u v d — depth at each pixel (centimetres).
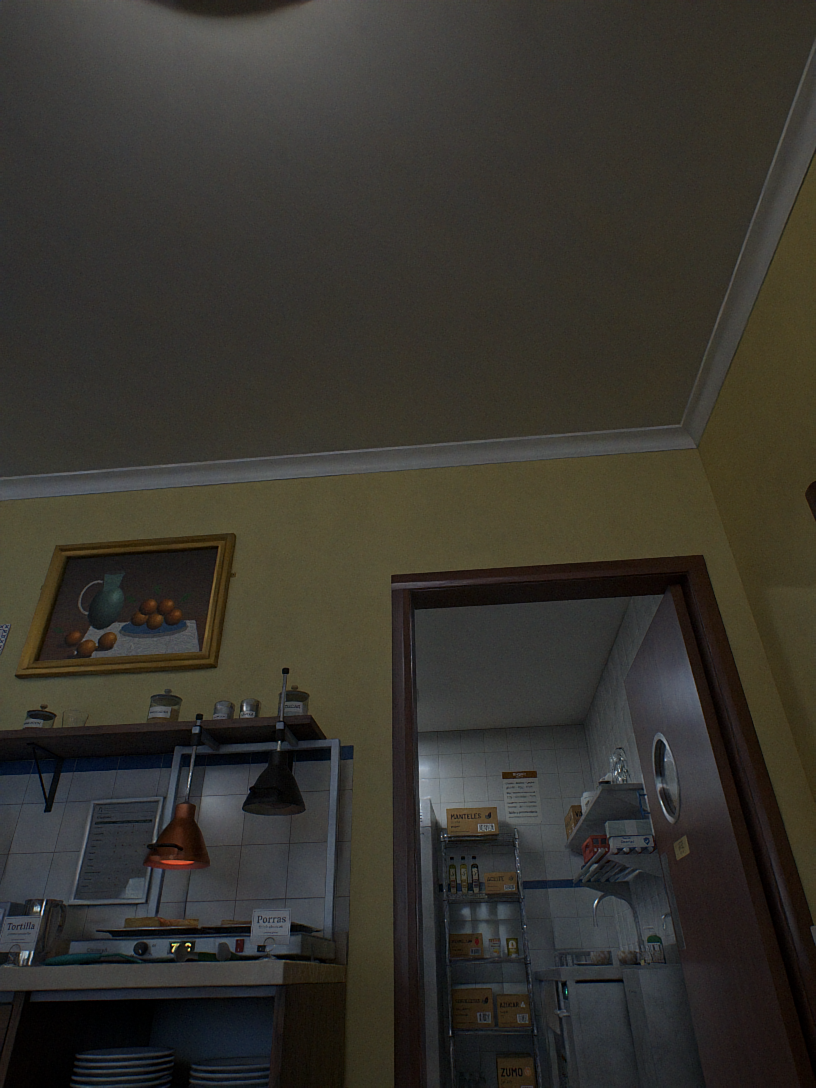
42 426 267.0
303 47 160.5
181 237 200.7
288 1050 127.7
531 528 261.2
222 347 235.7
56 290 215.1
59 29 156.5
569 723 594.0
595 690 526.6
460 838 518.1
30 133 175.5
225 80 166.1
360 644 241.4
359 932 192.7
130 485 290.9
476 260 209.1
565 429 274.5
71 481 292.6
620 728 449.3
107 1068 135.5
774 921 190.8
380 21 156.5
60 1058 142.3
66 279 211.8
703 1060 246.7
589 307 224.6
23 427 267.2
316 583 256.9
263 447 280.1
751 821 201.9
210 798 216.5
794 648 205.5
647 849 352.7
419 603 259.3
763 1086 193.4
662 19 157.3
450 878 512.2
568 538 257.2
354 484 281.1
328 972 164.6
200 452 281.9
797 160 181.7
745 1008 202.9
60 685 243.8
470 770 583.4
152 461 286.1
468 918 523.2
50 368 242.1
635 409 265.6
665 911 369.9
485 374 248.7
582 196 192.6
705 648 230.5
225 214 195.0
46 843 213.7
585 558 251.8
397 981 184.5
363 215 196.1
